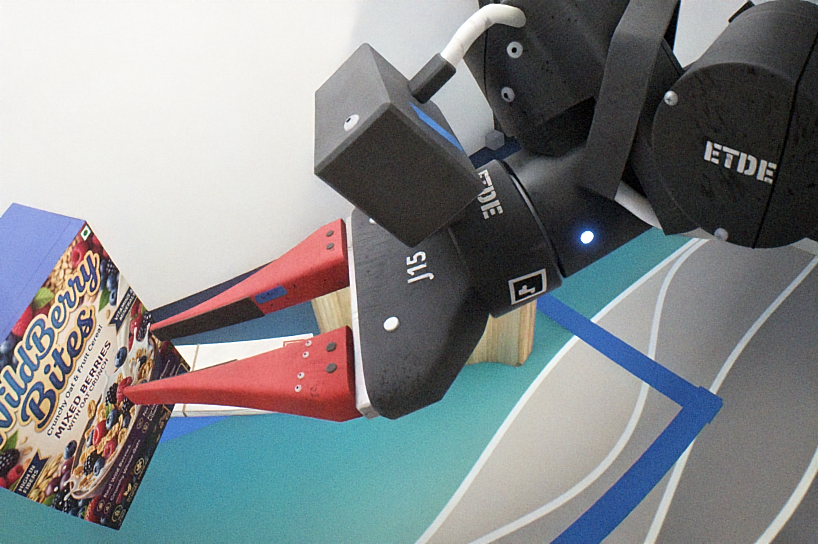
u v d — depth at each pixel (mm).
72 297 217
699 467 198
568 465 266
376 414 123
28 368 180
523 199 145
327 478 343
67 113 609
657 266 432
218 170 682
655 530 172
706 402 247
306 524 297
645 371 316
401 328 139
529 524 229
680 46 479
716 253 396
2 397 161
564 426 307
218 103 674
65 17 599
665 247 451
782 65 69
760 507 138
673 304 371
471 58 179
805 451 150
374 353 135
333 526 289
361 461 353
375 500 305
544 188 144
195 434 431
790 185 66
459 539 241
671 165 100
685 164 95
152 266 663
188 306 662
